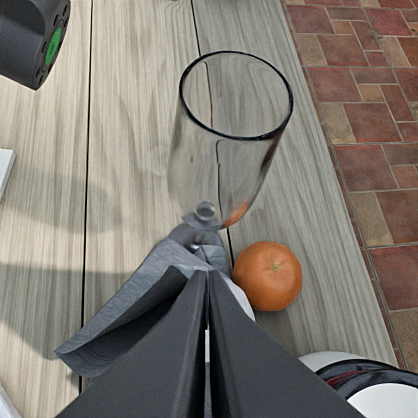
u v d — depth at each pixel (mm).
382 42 1757
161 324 63
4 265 313
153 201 360
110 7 483
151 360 52
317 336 322
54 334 294
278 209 376
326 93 1542
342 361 223
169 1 505
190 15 498
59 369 283
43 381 278
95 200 352
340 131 1453
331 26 1759
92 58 437
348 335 326
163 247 328
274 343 57
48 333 293
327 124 1461
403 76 1662
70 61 430
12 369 278
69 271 318
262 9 526
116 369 50
